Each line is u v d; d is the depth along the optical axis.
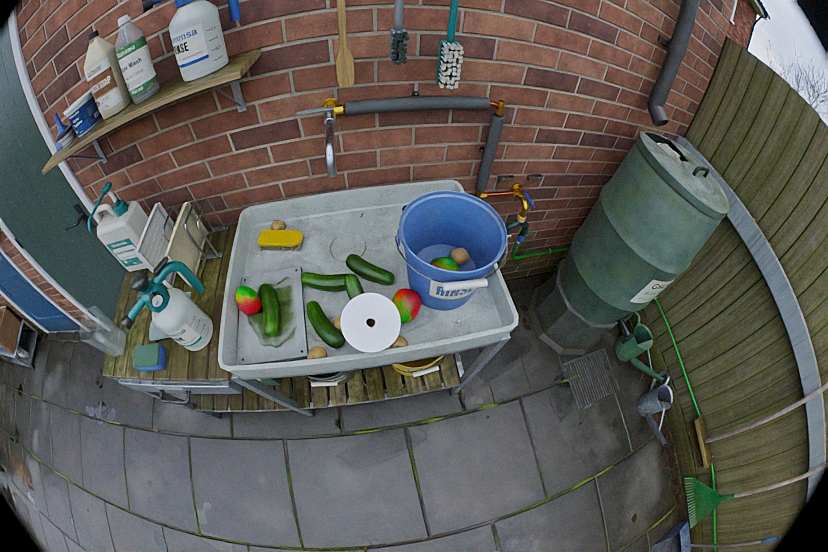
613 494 0.976
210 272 0.794
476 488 1.094
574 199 1.269
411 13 0.559
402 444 1.228
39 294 0.873
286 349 0.669
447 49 0.582
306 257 0.859
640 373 1.390
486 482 1.110
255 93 0.644
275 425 1.237
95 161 0.572
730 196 0.739
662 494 0.886
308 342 0.706
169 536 0.702
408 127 0.851
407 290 0.725
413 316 0.722
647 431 1.165
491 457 1.186
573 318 1.337
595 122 0.906
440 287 0.650
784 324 0.463
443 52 0.605
